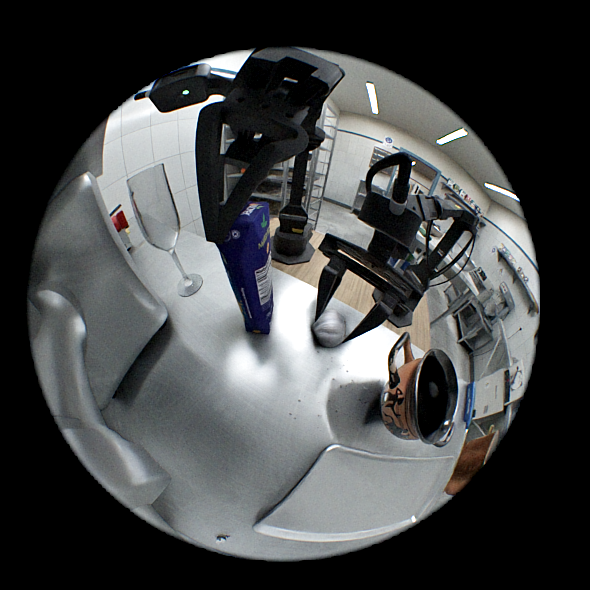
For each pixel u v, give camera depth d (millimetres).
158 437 98
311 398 164
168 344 182
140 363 154
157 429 105
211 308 225
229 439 124
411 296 133
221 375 171
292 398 163
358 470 96
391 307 145
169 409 129
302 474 101
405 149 1139
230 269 106
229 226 72
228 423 136
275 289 257
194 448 105
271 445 125
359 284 510
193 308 222
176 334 193
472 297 1089
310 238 640
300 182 363
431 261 288
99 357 71
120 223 133
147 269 267
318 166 2128
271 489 83
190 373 165
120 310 97
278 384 172
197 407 141
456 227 174
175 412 129
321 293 191
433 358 106
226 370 175
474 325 1084
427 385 123
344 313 241
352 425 141
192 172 673
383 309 144
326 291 185
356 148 1790
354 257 199
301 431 138
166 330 194
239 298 137
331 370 186
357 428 138
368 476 86
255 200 1278
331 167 2482
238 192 57
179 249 311
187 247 316
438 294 1694
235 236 84
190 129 366
